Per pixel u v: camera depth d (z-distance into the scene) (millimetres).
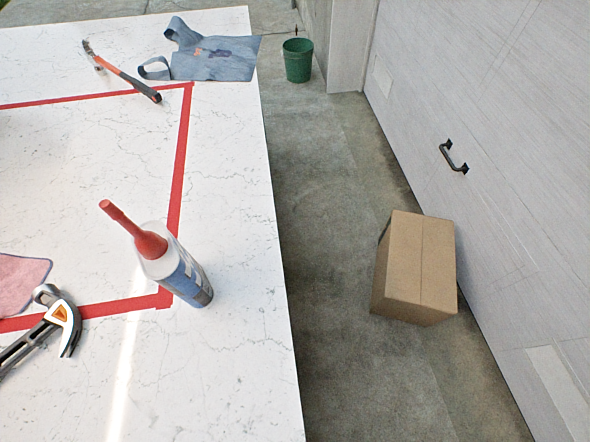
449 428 986
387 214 1482
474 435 974
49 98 844
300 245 1395
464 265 1187
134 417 407
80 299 504
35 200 631
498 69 871
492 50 880
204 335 466
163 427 399
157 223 394
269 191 628
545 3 706
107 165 685
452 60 1066
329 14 1754
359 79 2014
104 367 443
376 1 1583
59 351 436
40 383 433
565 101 690
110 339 466
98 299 503
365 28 1721
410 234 1105
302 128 1872
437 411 1014
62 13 2967
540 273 831
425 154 1354
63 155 708
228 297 499
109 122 775
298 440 388
